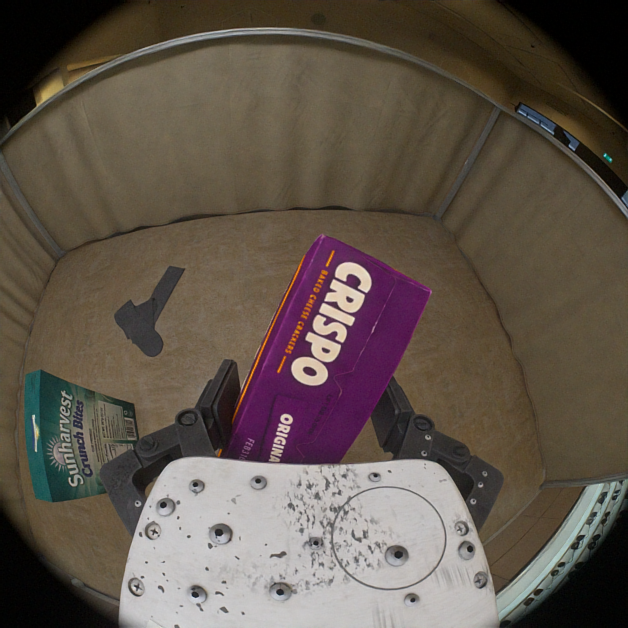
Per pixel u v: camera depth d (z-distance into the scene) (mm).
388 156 672
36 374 163
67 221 521
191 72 311
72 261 597
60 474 131
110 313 530
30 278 427
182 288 605
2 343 268
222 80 358
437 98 461
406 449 73
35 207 369
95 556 167
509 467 437
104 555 184
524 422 513
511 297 660
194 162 573
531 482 401
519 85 2938
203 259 664
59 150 285
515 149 460
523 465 437
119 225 663
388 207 923
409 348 602
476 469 65
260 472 56
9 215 253
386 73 395
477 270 807
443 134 588
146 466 60
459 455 71
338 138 604
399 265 754
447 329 651
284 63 352
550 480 370
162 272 623
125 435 345
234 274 649
